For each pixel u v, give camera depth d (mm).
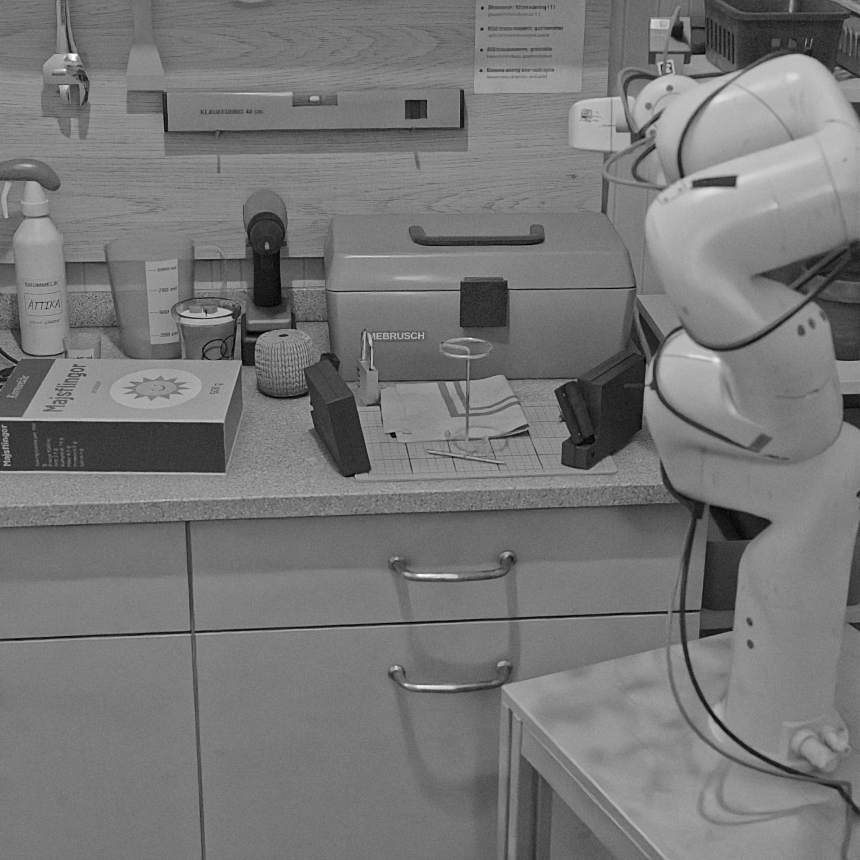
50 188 2231
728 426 1358
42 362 2082
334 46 2275
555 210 2393
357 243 2199
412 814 2099
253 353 2259
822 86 1270
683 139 1305
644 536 1984
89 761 2024
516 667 2034
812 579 1454
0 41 2229
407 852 2120
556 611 2010
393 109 2286
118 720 2007
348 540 1947
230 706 2015
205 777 2049
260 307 2296
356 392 2184
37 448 1931
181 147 2306
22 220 2322
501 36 2291
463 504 1920
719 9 2065
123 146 2297
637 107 1568
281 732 2035
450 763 2077
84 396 1980
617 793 1481
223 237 2359
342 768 2064
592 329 2205
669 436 1401
